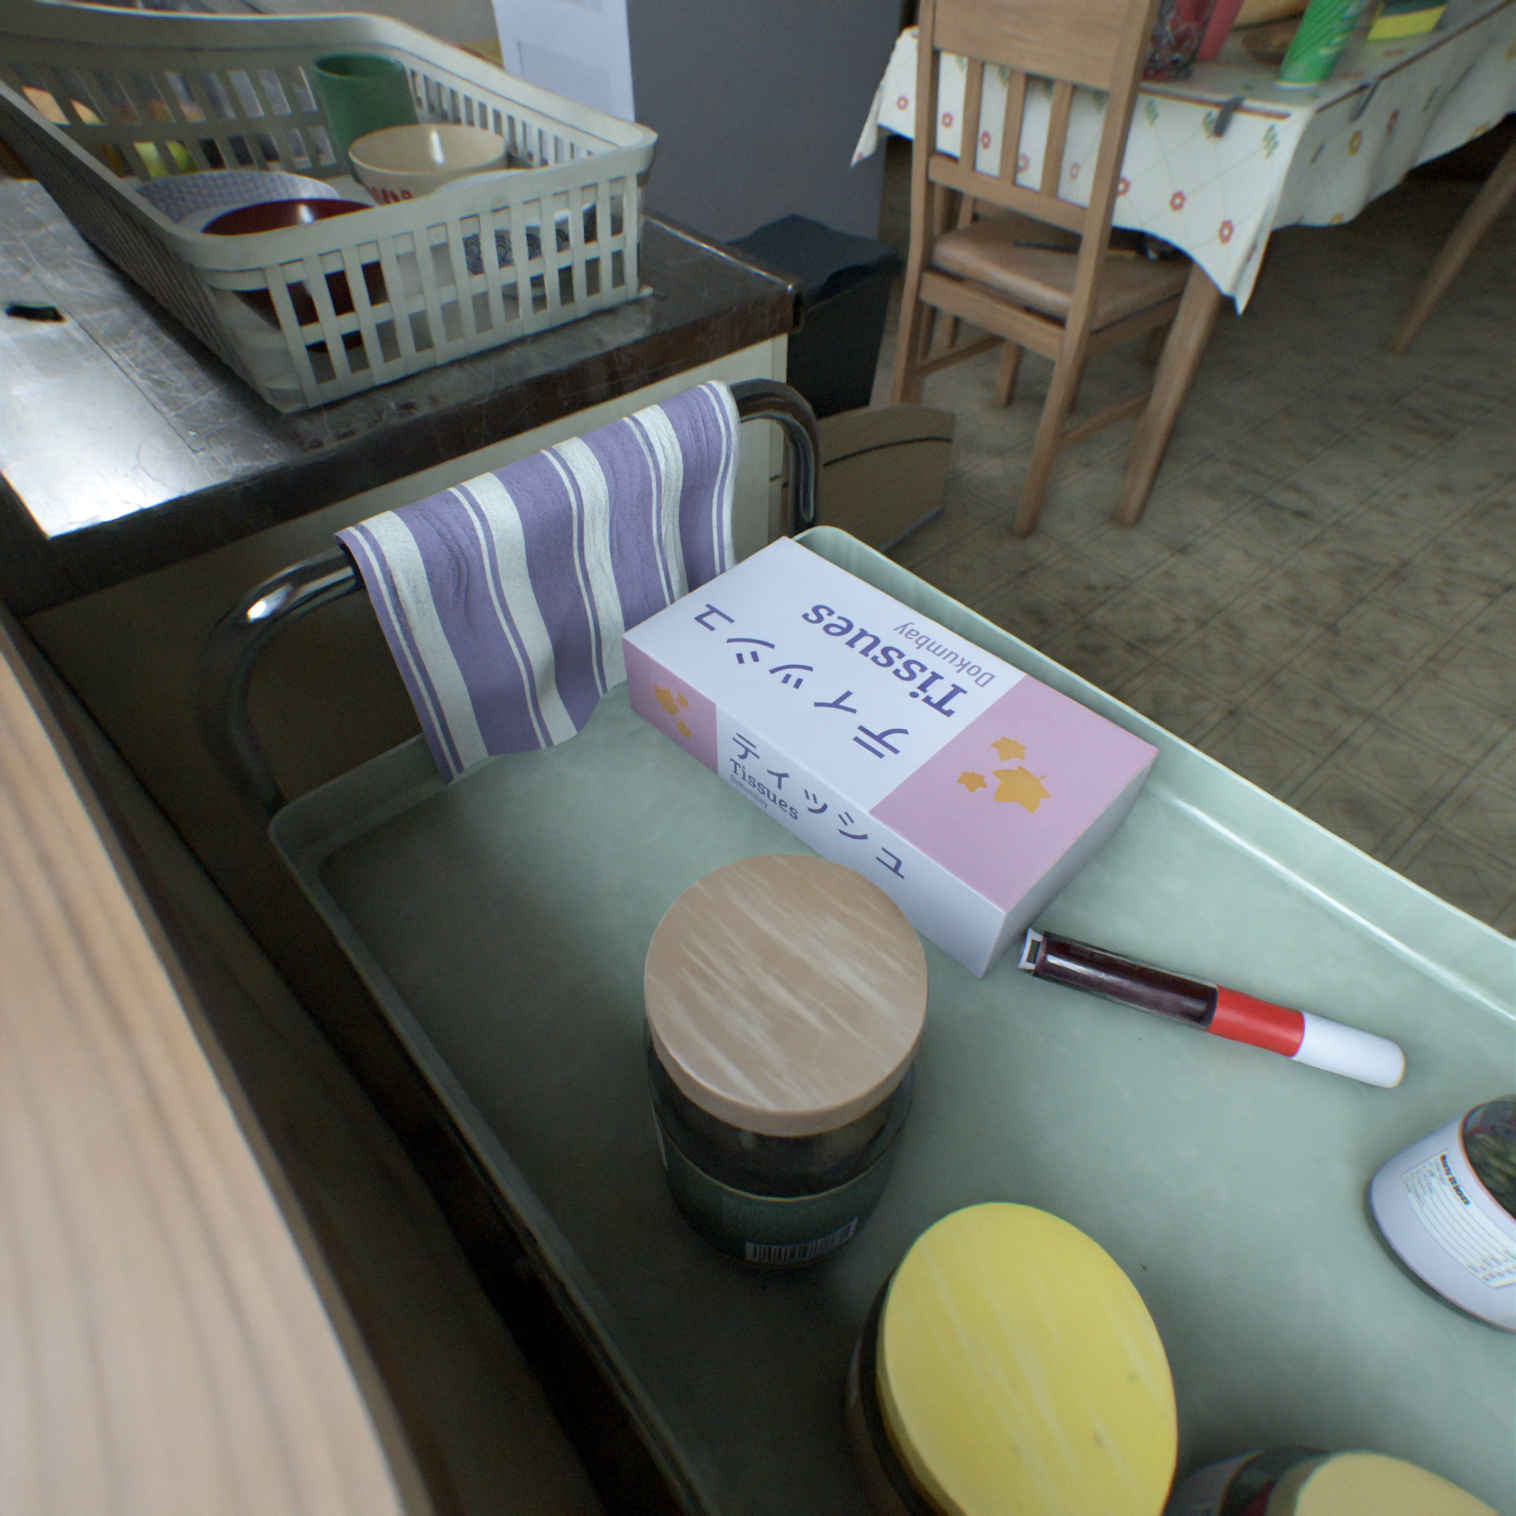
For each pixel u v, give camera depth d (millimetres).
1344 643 1653
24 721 187
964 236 1774
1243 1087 351
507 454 626
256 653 355
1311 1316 303
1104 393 2260
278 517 549
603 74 1735
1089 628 1675
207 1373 115
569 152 709
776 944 236
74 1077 139
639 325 666
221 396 591
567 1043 360
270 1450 111
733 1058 216
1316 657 1627
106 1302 121
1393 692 1570
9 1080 139
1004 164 1515
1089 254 1476
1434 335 2453
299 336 547
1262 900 407
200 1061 140
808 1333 296
